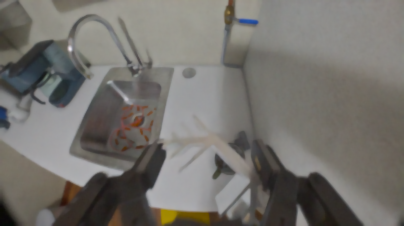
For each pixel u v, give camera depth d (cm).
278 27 28.5
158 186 30.4
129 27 44.6
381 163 6.0
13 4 21.0
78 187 75.9
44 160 26.8
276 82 30.3
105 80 54.4
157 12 40.6
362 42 9.2
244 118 46.0
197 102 49.8
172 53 57.1
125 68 59.9
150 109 64.4
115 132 54.4
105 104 52.4
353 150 9.5
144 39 50.0
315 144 15.8
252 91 48.1
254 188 7.0
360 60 9.7
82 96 47.8
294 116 22.3
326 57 14.9
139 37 49.0
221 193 9.1
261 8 37.9
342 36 11.9
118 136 53.4
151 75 57.5
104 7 36.3
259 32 41.0
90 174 28.8
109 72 57.9
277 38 29.4
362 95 9.4
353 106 10.4
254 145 9.5
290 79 24.4
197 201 28.5
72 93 45.9
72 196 68.7
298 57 21.7
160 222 71.9
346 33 11.2
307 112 18.7
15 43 38.8
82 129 38.0
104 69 59.5
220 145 8.7
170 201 28.0
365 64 9.1
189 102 49.7
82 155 31.9
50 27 37.6
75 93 47.8
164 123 43.6
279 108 28.2
